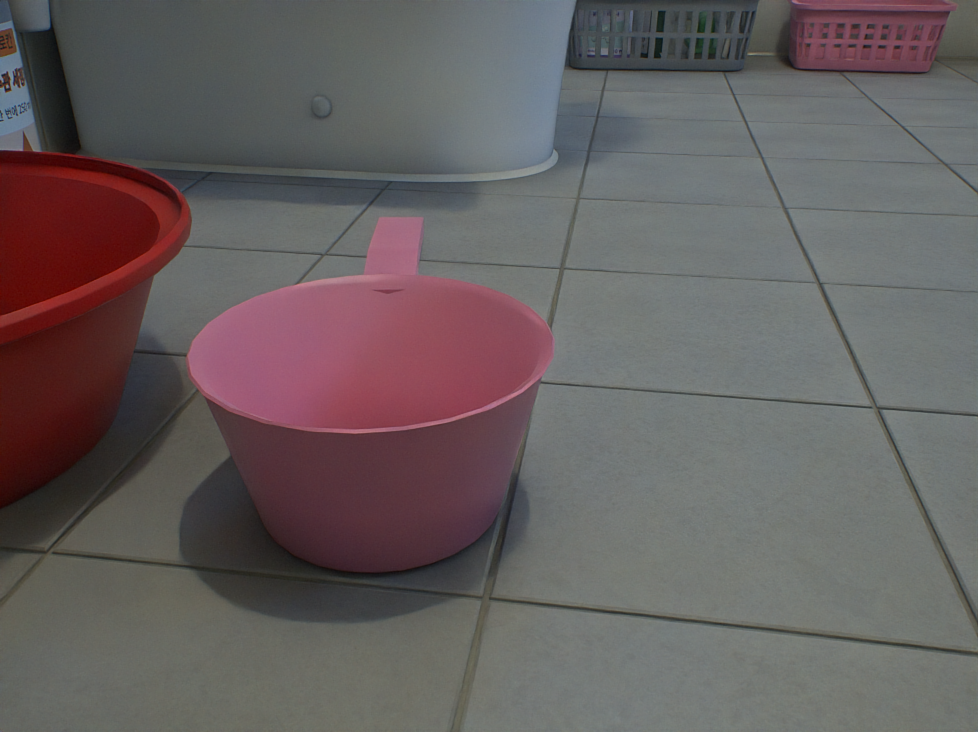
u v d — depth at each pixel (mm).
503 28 906
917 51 1685
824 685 347
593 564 409
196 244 790
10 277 601
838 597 391
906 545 423
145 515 441
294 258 760
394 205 895
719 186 960
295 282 714
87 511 447
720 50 1592
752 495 458
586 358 595
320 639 367
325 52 922
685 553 416
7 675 350
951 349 609
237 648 363
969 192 941
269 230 825
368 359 487
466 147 960
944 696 343
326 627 373
